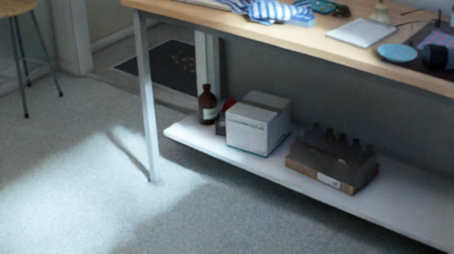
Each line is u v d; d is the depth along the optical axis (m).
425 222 2.088
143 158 2.906
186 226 2.465
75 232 2.438
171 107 3.328
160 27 4.379
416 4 2.117
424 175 2.337
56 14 3.602
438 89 1.596
